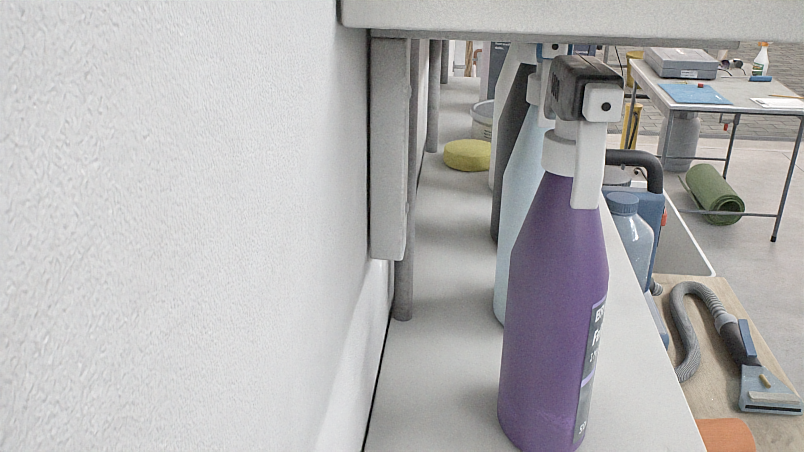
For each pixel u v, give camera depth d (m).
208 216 0.159
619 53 7.883
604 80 0.351
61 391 0.103
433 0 0.288
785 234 3.778
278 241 0.222
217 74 0.160
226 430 0.180
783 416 1.103
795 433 1.069
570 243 0.403
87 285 0.108
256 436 0.209
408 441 0.471
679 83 3.746
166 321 0.139
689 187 4.207
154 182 0.130
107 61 0.111
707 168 4.135
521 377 0.442
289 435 0.253
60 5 0.097
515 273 0.431
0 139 0.086
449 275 0.673
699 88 3.620
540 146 0.530
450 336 0.582
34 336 0.095
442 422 0.488
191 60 0.144
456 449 0.465
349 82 0.340
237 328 0.185
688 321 1.297
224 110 0.166
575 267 0.404
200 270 0.156
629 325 0.601
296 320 0.254
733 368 1.212
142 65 0.123
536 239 0.415
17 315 0.091
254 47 0.186
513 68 0.788
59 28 0.097
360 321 0.428
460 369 0.542
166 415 0.141
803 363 2.743
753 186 4.387
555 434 0.445
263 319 0.210
